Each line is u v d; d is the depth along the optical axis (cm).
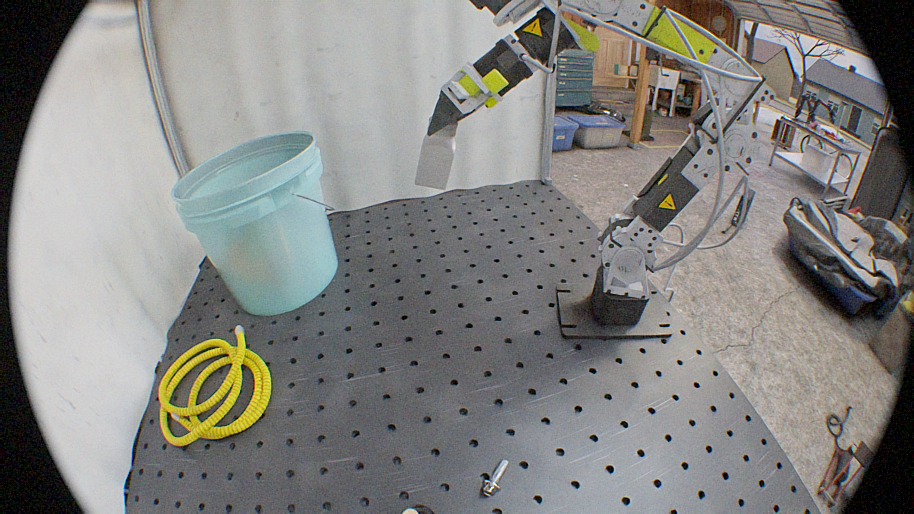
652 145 345.7
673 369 46.2
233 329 56.9
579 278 65.1
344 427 42.1
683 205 38.1
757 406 97.7
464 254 72.7
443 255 73.3
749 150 30.5
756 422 35.3
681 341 50.4
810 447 74.0
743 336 128.0
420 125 81.6
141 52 43.3
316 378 48.7
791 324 127.3
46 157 21.8
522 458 38.2
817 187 286.3
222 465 34.8
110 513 20.3
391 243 77.1
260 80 63.1
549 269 67.7
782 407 93.3
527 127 90.5
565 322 55.1
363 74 70.7
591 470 35.7
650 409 42.1
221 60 56.4
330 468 37.0
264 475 34.9
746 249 183.1
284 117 70.3
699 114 33.0
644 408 41.8
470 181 95.7
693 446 35.4
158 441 35.2
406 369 50.3
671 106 469.2
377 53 68.7
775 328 127.7
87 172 32.6
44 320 20.9
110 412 30.5
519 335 54.8
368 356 52.3
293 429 41.2
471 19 68.0
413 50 69.4
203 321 57.9
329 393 46.6
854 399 79.9
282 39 58.7
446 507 33.4
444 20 67.5
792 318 130.4
